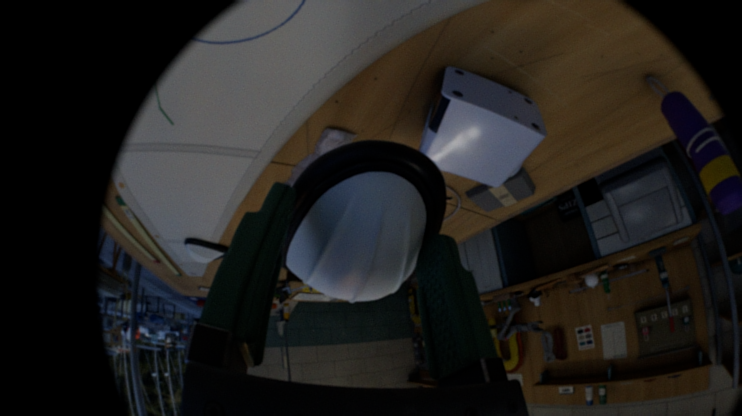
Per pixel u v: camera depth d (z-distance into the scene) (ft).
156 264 1.627
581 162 1.320
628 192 2.424
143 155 0.504
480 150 0.822
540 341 6.798
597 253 4.169
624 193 2.469
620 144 1.090
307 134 0.911
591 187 5.470
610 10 0.310
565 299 6.267
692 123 0.406
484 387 0.214
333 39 0.500
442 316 0.347
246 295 0.172
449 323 0.325
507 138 0.742
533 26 0.487
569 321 6.105
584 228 5.866
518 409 0.217
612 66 0.573
